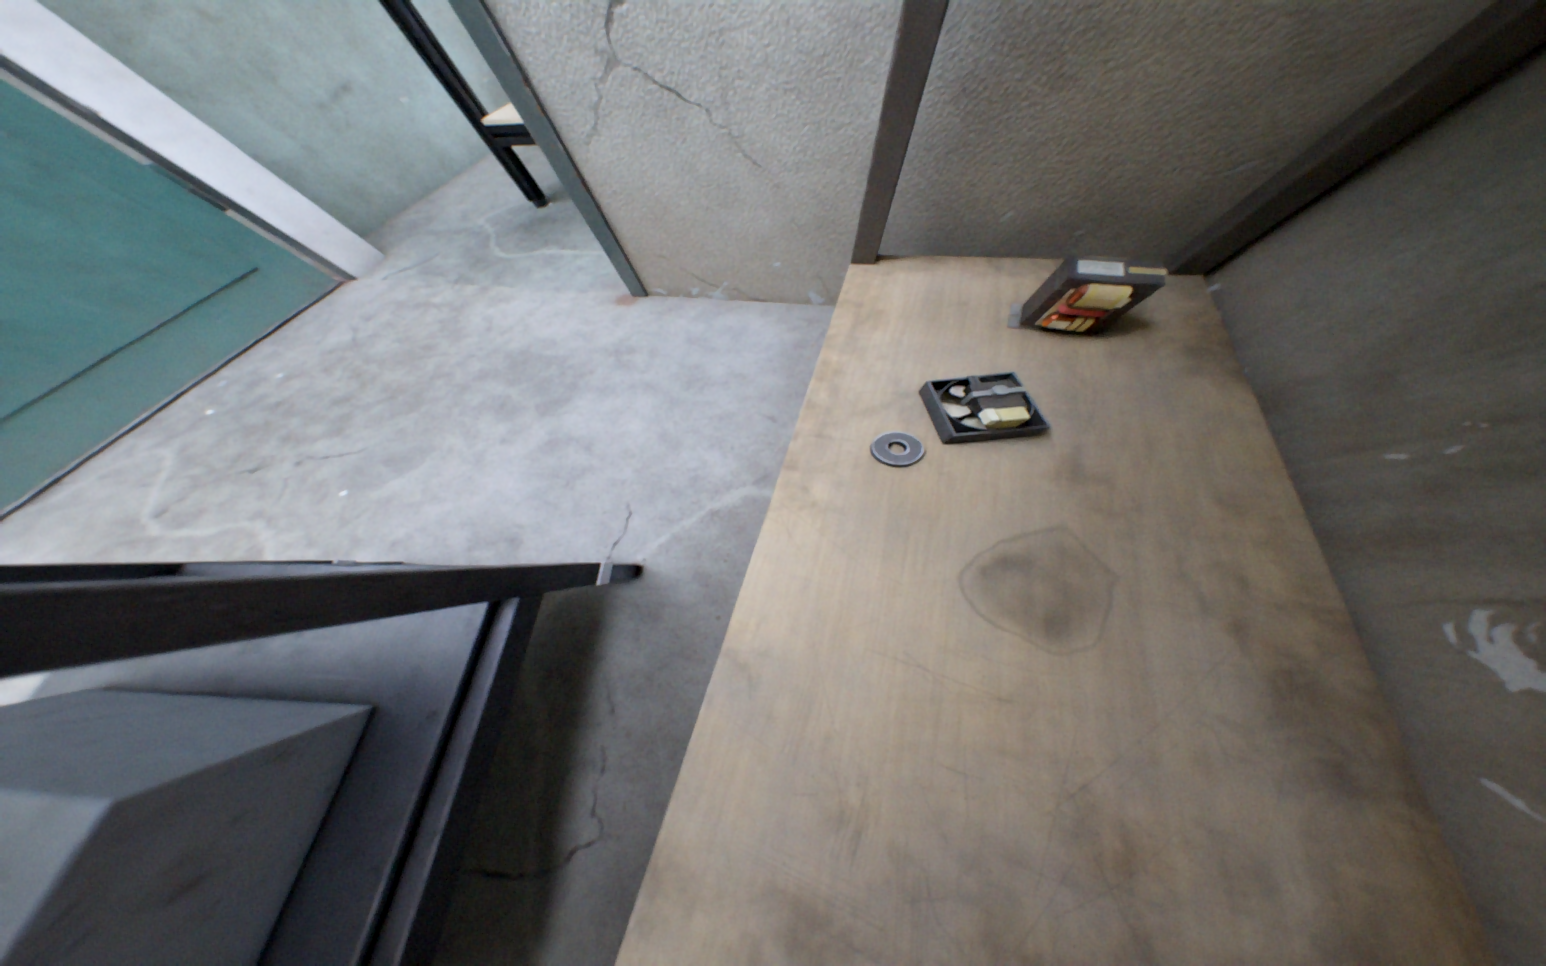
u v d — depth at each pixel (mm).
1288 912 186
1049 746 228
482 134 897
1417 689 219
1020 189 442
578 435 609
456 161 1286
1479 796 192
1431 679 216
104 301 673
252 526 584
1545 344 210
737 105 416
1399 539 241
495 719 251
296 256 876
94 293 662
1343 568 262
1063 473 320
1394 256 281
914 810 220
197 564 325
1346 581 259
